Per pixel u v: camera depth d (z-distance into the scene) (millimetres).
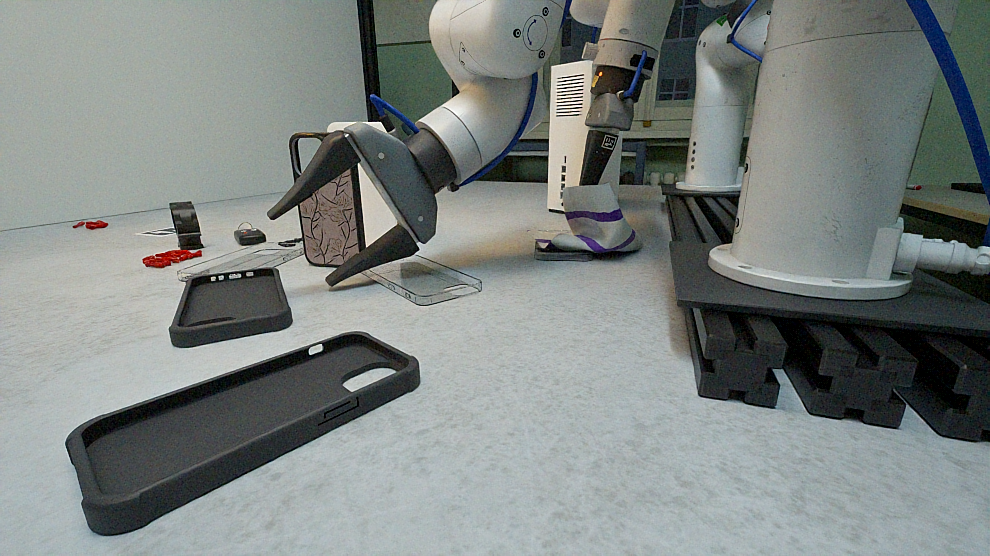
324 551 166
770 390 248
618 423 238
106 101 867
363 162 419
